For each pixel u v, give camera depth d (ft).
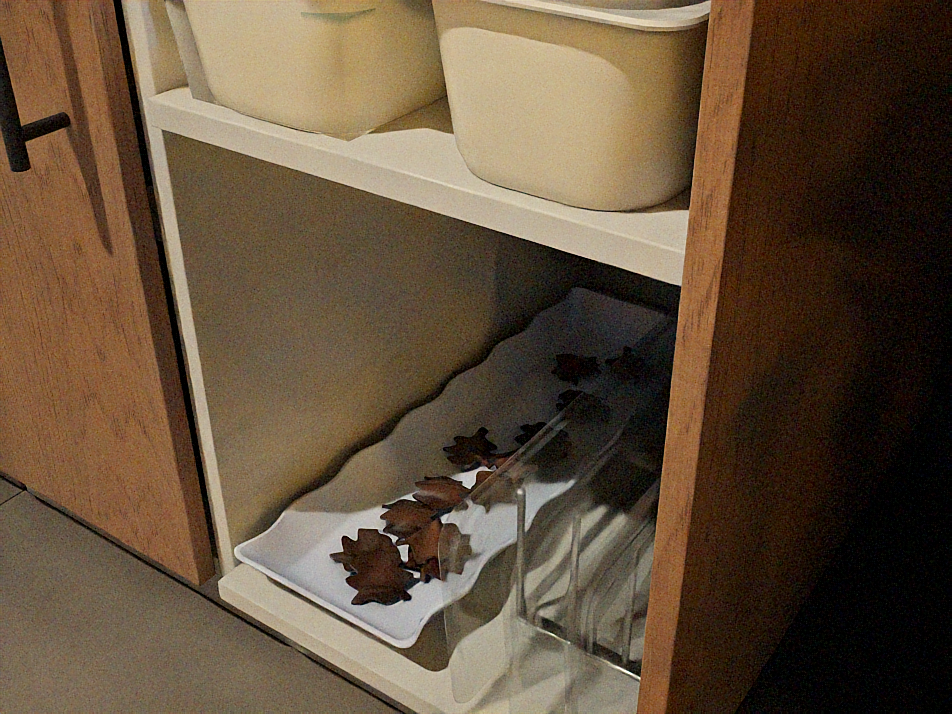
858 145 1.914
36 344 2.794
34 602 3.290
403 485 3.105
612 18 1.459
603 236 1.673
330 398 2.972
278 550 2.810
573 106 1.612
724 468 1.844
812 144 1.697
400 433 3.166
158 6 2.123
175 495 2.724
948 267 3.050
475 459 3.160
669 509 1.790
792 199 1.699
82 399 2.782
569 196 1.714
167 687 3.019
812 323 2.026
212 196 2.392
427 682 2.536
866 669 3.058
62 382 2.804
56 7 2.133
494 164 1.761
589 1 2.138
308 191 2.644
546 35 1.573
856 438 2.712
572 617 2.586
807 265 1.880
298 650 3.129
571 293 3.817
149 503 2.823
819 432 2.352
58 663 3.092
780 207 1.662
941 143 2.475
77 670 3.070
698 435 1.688
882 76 1.905
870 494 3.139
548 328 3.701
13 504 3.667
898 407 3.077
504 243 3.478
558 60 1.584
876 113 1.946
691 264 1.557
